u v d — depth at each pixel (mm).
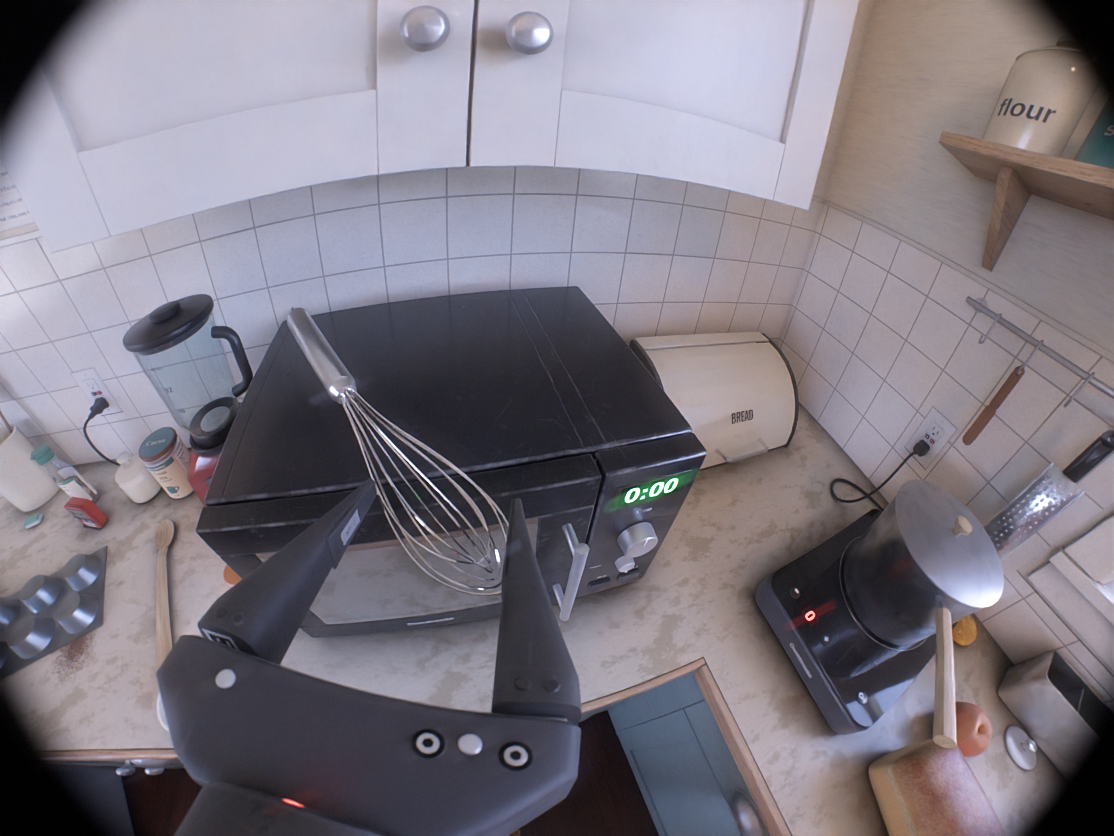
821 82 272
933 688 368
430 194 532
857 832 241
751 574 567
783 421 764
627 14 214
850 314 749
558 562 421
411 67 201
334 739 60
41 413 413
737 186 343
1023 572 379
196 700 55
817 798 283
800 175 348
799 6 219
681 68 255
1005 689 324
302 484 289
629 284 754
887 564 391
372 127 222
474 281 655
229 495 263
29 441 400
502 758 66
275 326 566
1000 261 390
